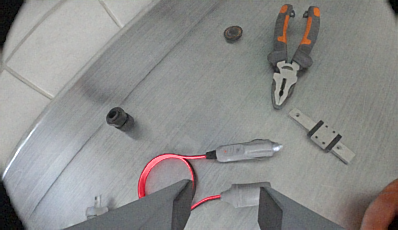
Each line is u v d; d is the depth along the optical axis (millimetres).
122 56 291
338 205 179
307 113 233
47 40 216
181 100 298
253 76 281
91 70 263
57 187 287
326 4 311
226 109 268
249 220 197
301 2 329
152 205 52
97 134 314
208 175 232
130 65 310
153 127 288
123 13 278
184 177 239
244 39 322
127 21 289
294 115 231
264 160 222
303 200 191
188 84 309
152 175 252
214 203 215
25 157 237
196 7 355
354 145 200
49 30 213
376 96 216
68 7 217
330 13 299
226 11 372
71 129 280
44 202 281
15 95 212
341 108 223
